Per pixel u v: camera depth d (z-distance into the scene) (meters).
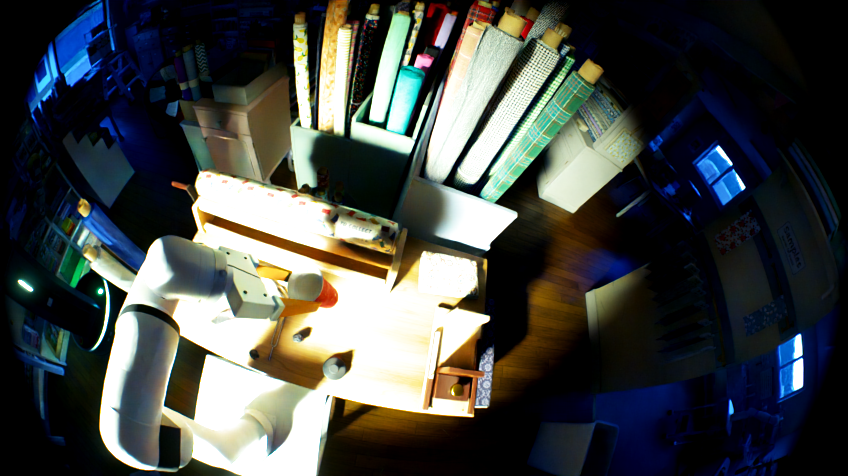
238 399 0.508
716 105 1.895
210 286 0.244
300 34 0.631
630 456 1.328
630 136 1.575
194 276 0.221
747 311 0.575
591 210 2.746
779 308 0.332
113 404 0.079
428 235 0.895
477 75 0.395
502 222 0.766
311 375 0.545
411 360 0.639
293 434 0.516
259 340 0.541
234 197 0.522
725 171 2.492
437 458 1.125
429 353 0.651
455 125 0.512
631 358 1.347
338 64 0.757
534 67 0.432
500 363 1.518
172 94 1.220
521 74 0.460
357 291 0.687
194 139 1.060
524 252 2.035
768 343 0.361
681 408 1.748
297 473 0.458
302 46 0.682
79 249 0.651
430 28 0.941
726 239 0.794
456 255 0.841
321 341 0.594
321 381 0.546
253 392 0.534
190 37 1.430
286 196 0.551
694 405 1.838
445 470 1.095
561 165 2.179
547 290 1.921
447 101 0.535
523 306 1.779
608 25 2.488
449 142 0.562
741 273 0.672
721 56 0.518
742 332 0.572
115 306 0.737
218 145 1.078
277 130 1.265
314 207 0.561
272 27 1.493
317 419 0.559
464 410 0.594
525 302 1.801
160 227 1.193
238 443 0.320
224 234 0.604
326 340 0.599
